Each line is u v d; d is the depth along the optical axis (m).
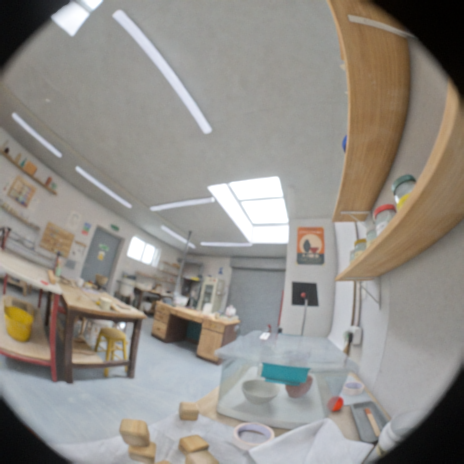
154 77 0.909
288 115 1.117
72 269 2.782
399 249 0.239
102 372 0.982
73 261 2.778
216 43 0.635
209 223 3.513
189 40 0.610
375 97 0.192
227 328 2.357
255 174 1.921
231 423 0.230
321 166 1.532
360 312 0.631
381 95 0.176
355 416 0.138
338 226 1.347
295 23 0.365
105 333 1.186
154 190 2.637
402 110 0.167
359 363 0.441
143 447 0.079
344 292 0.951
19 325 0.426
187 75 0.907
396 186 0.215
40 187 2.014
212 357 2.129
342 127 1.027
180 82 0.950
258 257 5.064
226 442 0.154
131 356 1.206
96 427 0.285
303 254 1.565
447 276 0.104
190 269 6.392
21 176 1.510
